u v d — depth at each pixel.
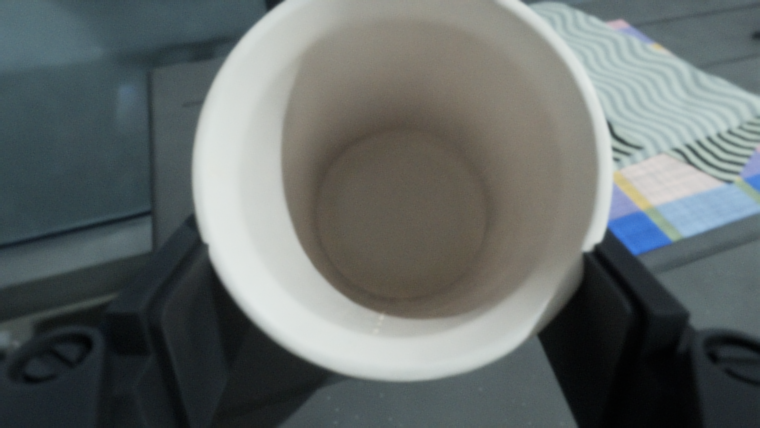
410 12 0.090
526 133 0.103
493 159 0.135
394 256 0.167
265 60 0.088
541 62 0.084
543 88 0.086
